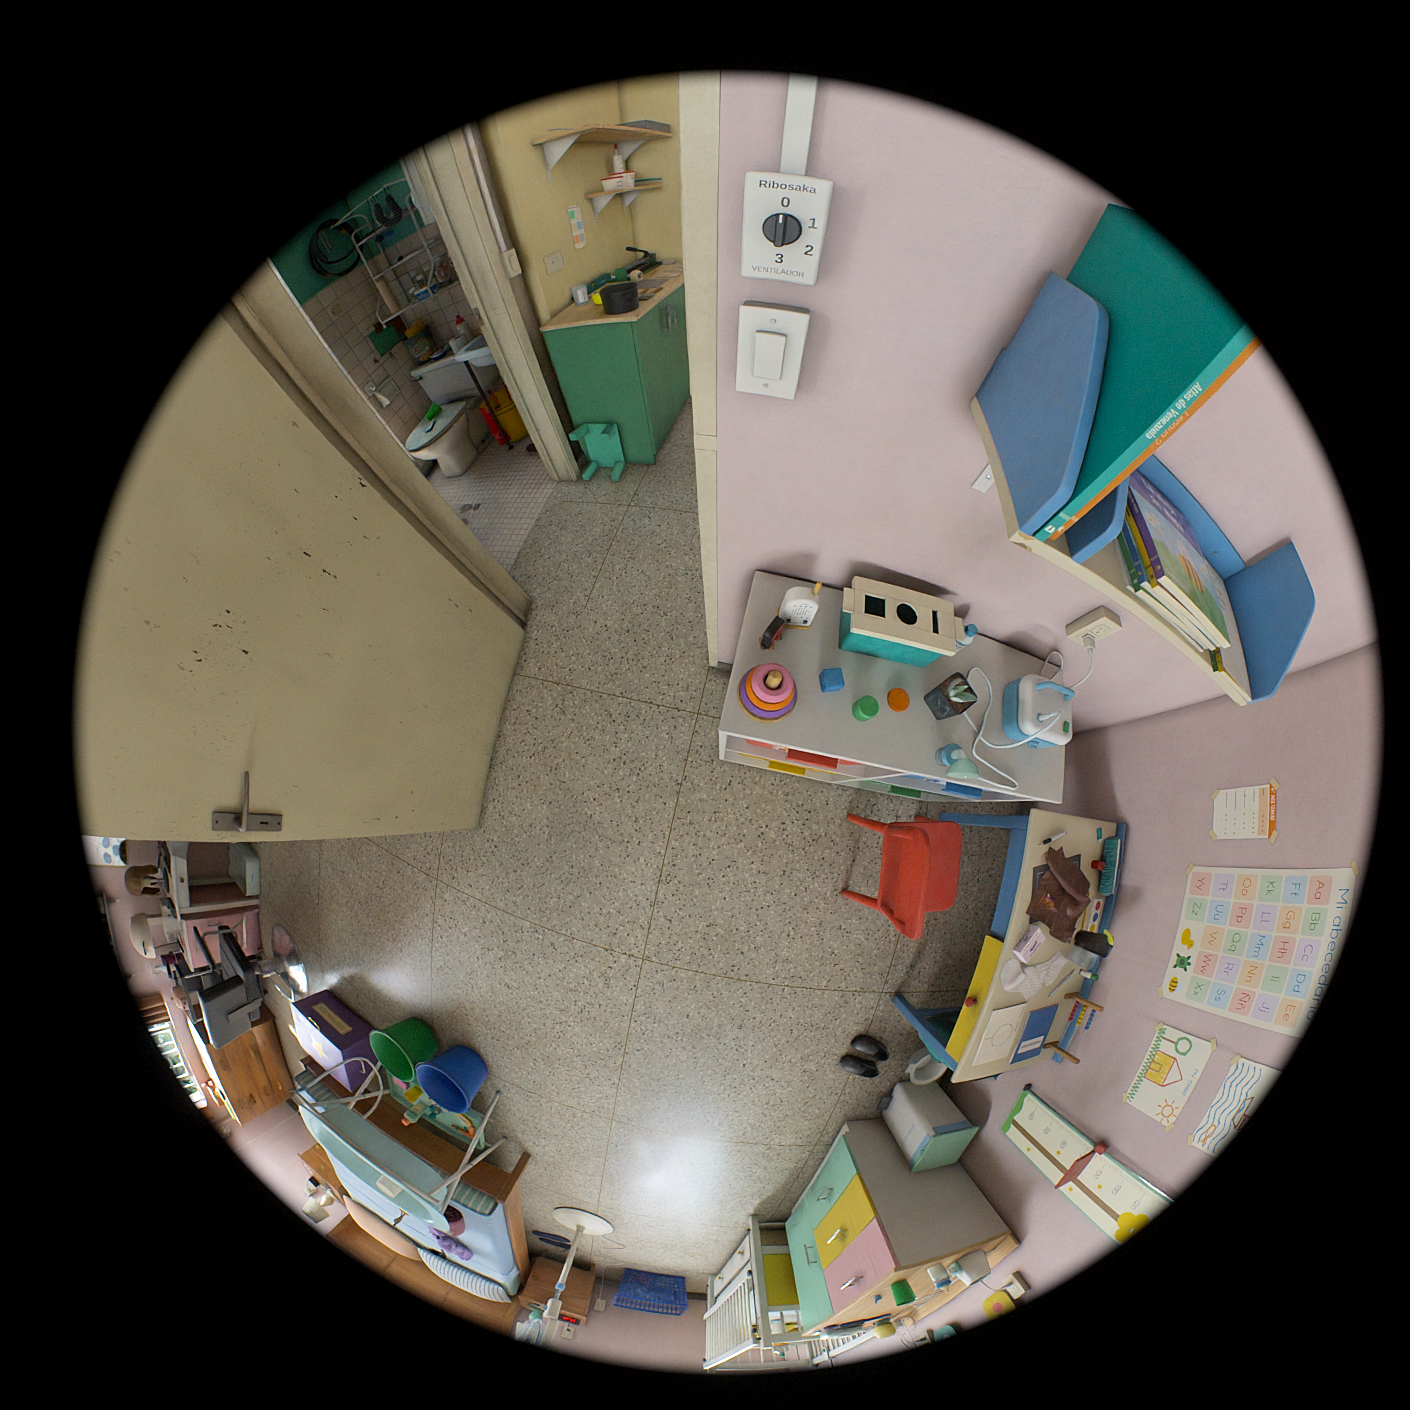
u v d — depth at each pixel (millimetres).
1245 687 189
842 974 1235
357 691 660
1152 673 570
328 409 311
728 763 1391
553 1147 970
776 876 1313
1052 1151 368
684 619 1499
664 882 1299
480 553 1072
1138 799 751
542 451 1422
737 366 299
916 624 612
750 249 154
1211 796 462
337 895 1186
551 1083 1078
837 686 668
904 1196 545
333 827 595
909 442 366
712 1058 1148
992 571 543
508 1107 1016
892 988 1219
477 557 1064
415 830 930
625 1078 1109
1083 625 532
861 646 682
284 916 1102
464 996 1148
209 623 221
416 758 923
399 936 1181
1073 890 740
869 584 624
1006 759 685
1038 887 771
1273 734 267
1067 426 141
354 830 670
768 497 543
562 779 1363
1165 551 181
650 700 1430
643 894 1288
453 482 1683
